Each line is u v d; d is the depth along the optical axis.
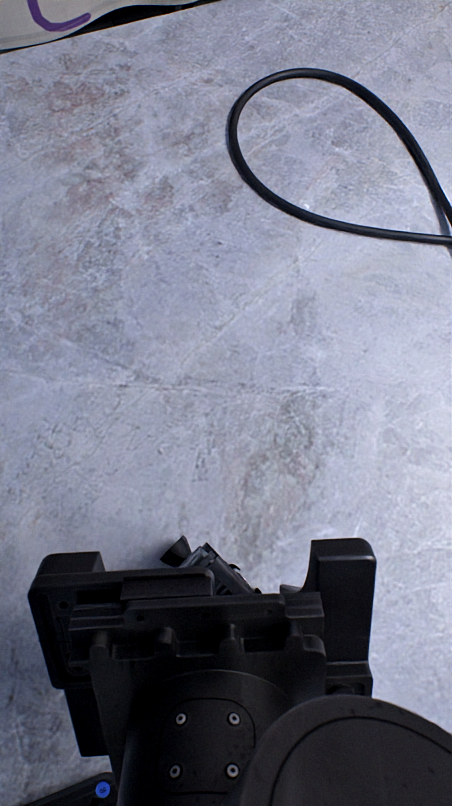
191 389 0.390
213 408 0.387
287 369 0.397
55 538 0.362
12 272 0.406
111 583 0.181
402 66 0.466
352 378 0.397
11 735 0.333
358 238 0.425
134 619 0.173
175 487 0.373
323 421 0.388
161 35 0.464
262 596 0.173
